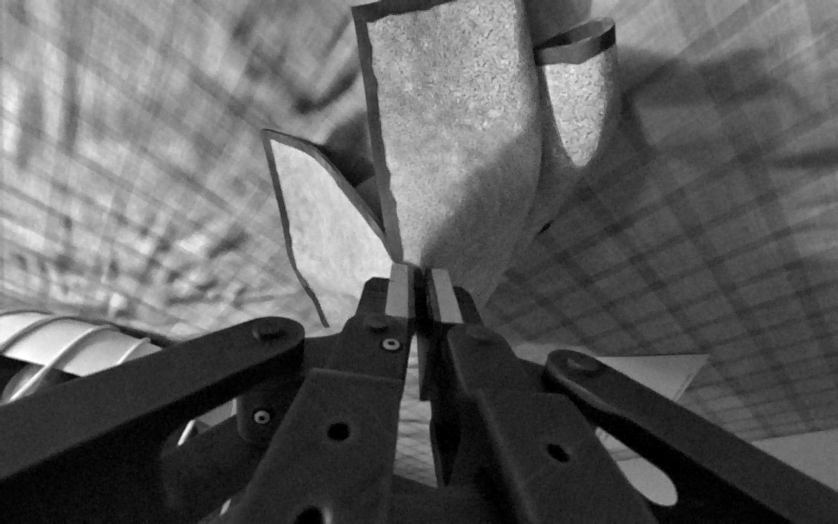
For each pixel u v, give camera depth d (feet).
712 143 0.498
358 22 0.421
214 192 0.642
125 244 0.768
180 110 0.535
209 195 0.648
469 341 0.210
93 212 0.707
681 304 0.741
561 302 0.772
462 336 0.215
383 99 0.441
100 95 0.530
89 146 0.596
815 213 0.561
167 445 0.895
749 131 0.482
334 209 0.495
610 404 0.171
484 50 0.417
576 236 0.638
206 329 0.996
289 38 0.452
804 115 0.461
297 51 0.462
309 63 0.471
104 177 0.641
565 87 0.412
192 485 0.168
